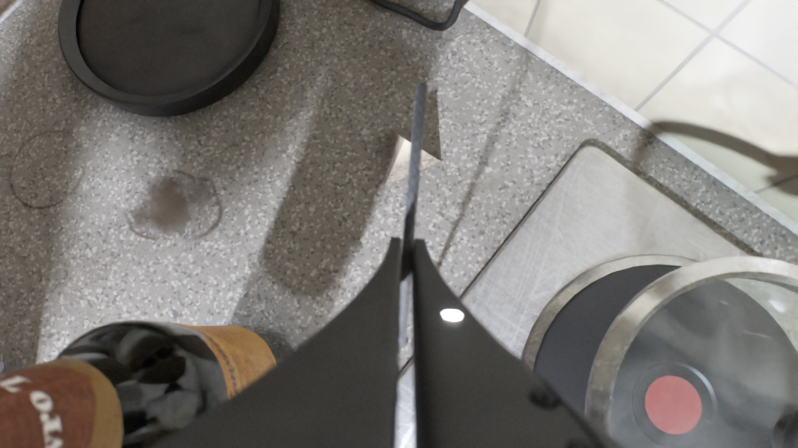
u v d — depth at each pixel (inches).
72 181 14.30
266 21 14.08
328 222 13.48
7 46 15.59
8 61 15.45
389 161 13.64
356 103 14.24
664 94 12.10
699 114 11.81
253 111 14.41
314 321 12.88
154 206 13.91
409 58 14.47
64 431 4.64
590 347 11.75
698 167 13.13
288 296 13.08
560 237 12.72
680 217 12.62
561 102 13.83
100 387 5.36
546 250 12.67
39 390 4.68
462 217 13.26
